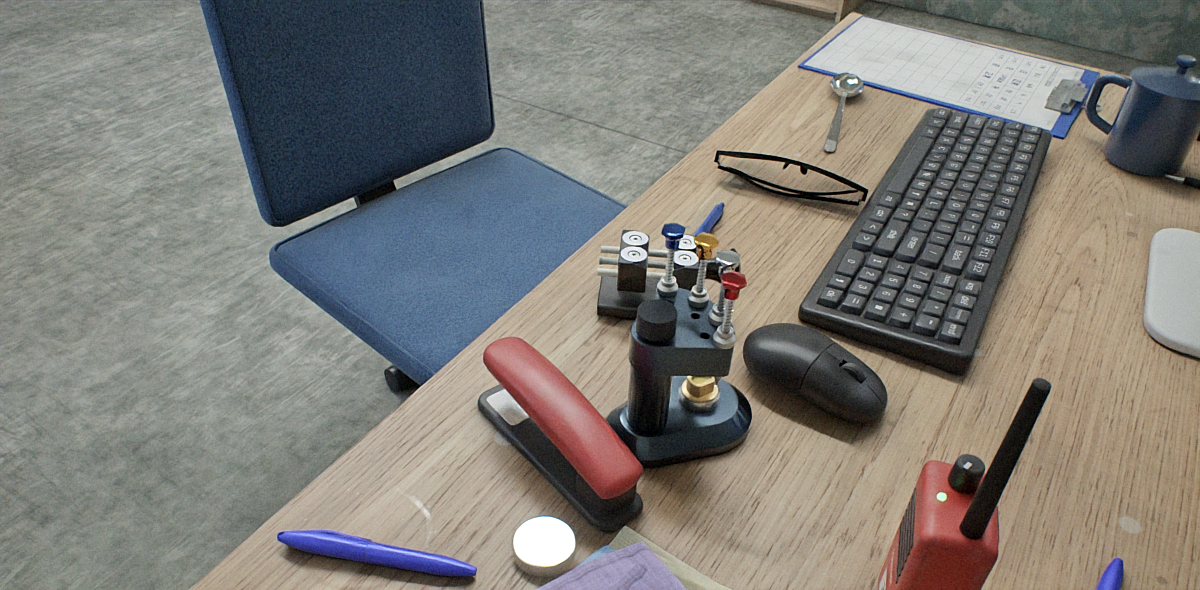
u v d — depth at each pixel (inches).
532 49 117.44
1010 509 22.72
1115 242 32.60
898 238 30.79
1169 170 36.18
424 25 51.16
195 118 99.63
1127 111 35.92
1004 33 127.67
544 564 20.54
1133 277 30.90
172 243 80.68
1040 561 21.49
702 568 21.06
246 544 21.17
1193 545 21.99
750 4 133.25
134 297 74.45
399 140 52.86
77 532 55.92
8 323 71.36
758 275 30.27
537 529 21.31
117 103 101.99
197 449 61.63
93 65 109.84
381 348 44.17
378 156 52.33
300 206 50.07
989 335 28.16
